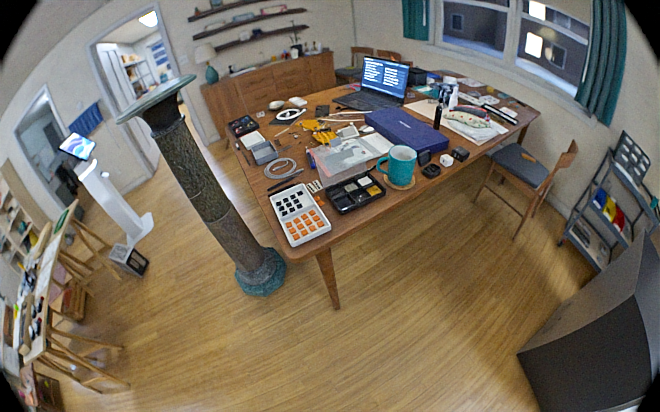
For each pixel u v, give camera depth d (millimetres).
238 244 975
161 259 1477
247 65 2221
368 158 750
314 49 2346
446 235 1371
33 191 1044
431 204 1559
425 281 1190
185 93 2019
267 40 2116
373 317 1099
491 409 628
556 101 956
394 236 1419
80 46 746
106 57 1249
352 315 1121
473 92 1139
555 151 1173
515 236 1225
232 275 1347
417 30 1625
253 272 1141
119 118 392
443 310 1060
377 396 822
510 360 774
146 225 1757
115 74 1536
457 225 1410
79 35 637
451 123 850
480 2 1056
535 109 1076
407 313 1086
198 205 760
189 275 1366
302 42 2340
